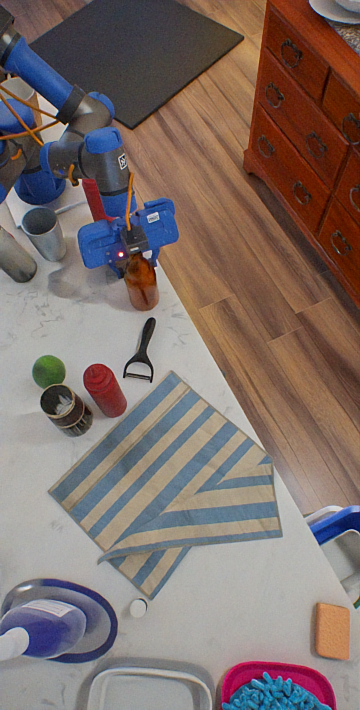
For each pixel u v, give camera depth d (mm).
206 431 887
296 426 1820
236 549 805
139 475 859
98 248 861
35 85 788
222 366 1930
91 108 817
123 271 920
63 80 798
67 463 874
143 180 2337
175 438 884
